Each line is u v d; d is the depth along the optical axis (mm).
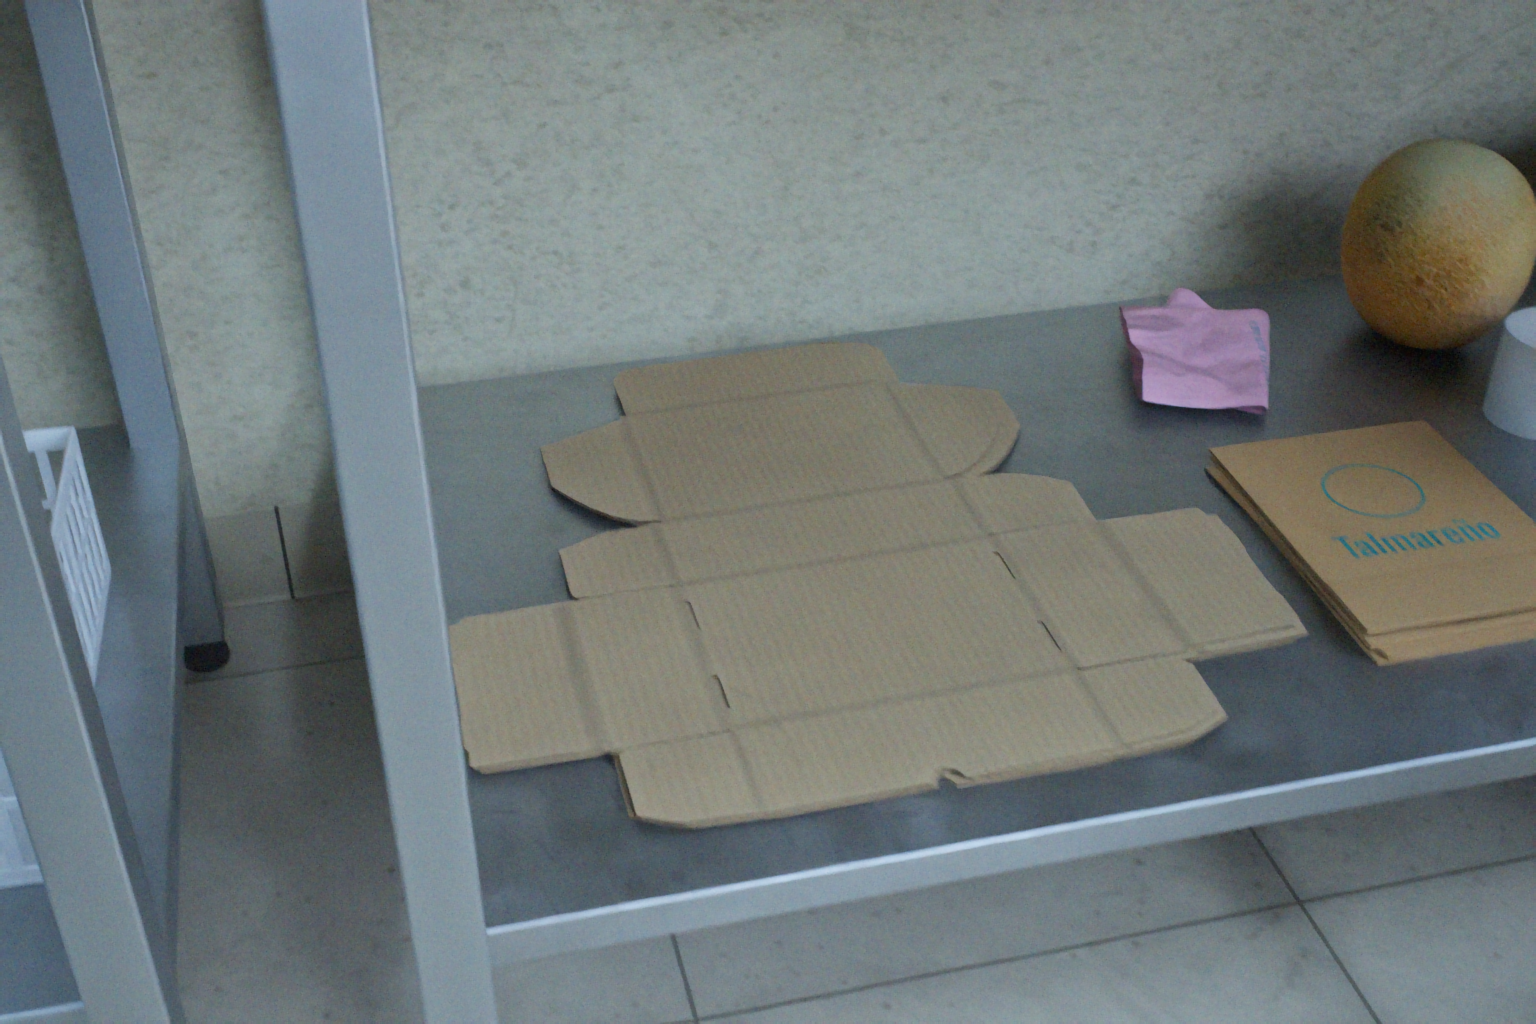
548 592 1237
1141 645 1175
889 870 1035
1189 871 1334
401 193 1422
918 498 1315
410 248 1450
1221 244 1636
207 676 1522
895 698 1133
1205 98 1546
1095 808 1063
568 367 1546
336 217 723
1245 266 1656
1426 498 1302
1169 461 1369
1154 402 1416
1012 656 1166
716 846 1038
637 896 1007
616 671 1155
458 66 1375
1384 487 1315
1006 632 1186
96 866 882
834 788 1066
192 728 1468
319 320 746
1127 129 1545
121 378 1357
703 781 1071
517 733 1107
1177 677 1148
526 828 1051
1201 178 1591
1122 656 1166
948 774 1084
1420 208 1412
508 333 1514
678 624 1195
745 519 1294
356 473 792
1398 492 1309
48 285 1396
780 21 1416
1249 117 1567
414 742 885
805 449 1370
